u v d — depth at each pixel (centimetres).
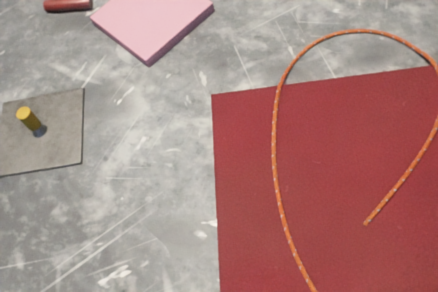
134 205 37.6
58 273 36.2
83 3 46.8
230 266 33.9
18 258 37.3
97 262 36.1
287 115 38.4
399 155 35.4
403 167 35.0
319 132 37.3
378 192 34.5
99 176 39.2
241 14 44.2
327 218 34.3
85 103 42.7
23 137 41.8
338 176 35.5
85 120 41.9
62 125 41.7
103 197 38.4
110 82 43.2
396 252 32.5
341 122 37.4
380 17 41.6
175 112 40.8
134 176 38.7
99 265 36.0
